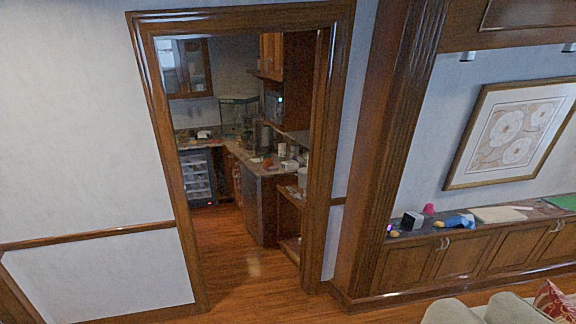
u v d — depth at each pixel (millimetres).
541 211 2752
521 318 1622
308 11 1703
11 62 1610
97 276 2579
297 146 3477
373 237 2442
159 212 2318
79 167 2001
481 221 2671
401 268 2752
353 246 2637
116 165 2039
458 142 2423
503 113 2317
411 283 2907
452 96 2179
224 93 4381
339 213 2645
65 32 1577
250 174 3479
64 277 2521
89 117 1833
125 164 2046
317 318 2974
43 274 2463
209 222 4510
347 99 2054
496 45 1791
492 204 2912
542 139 2532
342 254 2844
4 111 1735
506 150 2534
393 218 2791
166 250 2548
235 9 1633
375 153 2080
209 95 4093
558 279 3239
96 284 2629
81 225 2261
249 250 3907
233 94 4198
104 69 1702
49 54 1619
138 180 2132
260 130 3555
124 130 1914
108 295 2731
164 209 2310
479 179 2669
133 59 1699
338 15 1743
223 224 4445
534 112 2363
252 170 3410
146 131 1942
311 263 2944
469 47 1769
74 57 1645
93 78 1718
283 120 3011
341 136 2209
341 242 2804
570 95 2328
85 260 2458
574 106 2385
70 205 2150
